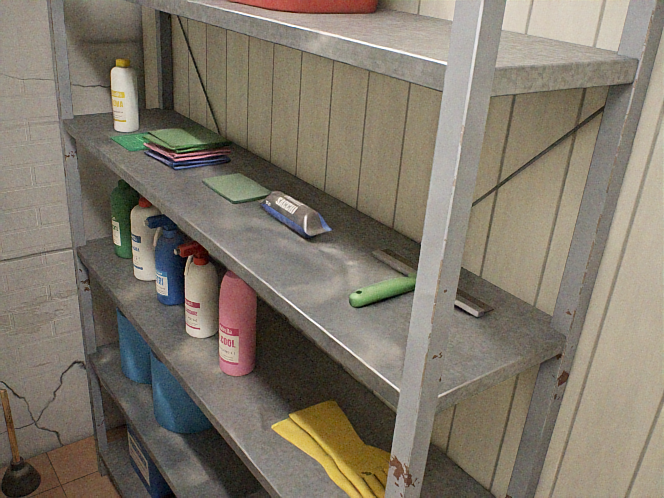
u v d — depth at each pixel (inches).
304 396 55.77
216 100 69.75
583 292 36.33
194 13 41.09
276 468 47.91
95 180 86.30
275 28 34.04
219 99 69.15
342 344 35.18
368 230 49.45
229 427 51.57
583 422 39.51
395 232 49.46
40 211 83.47
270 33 34.52
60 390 95.40
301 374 58.58
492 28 23.74
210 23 39.65
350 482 46.91
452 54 24.55
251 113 64.30
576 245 35.72
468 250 44.41
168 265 65.62
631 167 33.71
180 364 58.64
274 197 49.23
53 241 86.06
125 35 81.27
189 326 62.43
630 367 36.14
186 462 69.09
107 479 94.07
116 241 75.87
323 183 56.74
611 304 36.32
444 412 49.91
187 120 74.69
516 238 40.85
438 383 30.92
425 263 28.21
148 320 64.85
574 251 35.91
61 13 67.42
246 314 55.11
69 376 95.41
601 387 37.96
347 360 34.99
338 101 52.64
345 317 37.72
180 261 66.05
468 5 23.46
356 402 55.52
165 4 44.29
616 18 32.68
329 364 60.27
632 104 31.72
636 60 30.65
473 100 24.64
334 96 52.93
